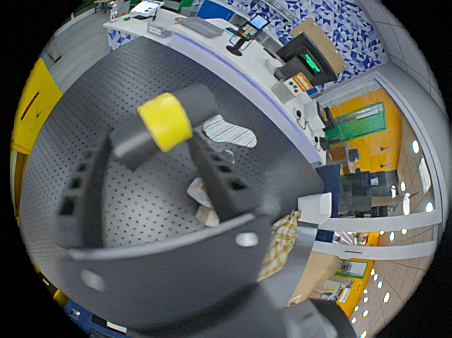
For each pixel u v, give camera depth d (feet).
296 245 2.048
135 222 0.889
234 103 1.745
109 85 0.822
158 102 0.244
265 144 1.931
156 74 1.170
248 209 0.216
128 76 0.961
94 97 0.715
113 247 0.688
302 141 2.810
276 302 1.579
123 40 1.305
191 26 1.229
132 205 0.908
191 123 0.316
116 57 0.818
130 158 0.234
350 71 3.504
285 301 1.727
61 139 0.453
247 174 1.649
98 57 1.927
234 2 2.657
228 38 1.739
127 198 0.893
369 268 8.144
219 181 0.242
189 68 1.436
